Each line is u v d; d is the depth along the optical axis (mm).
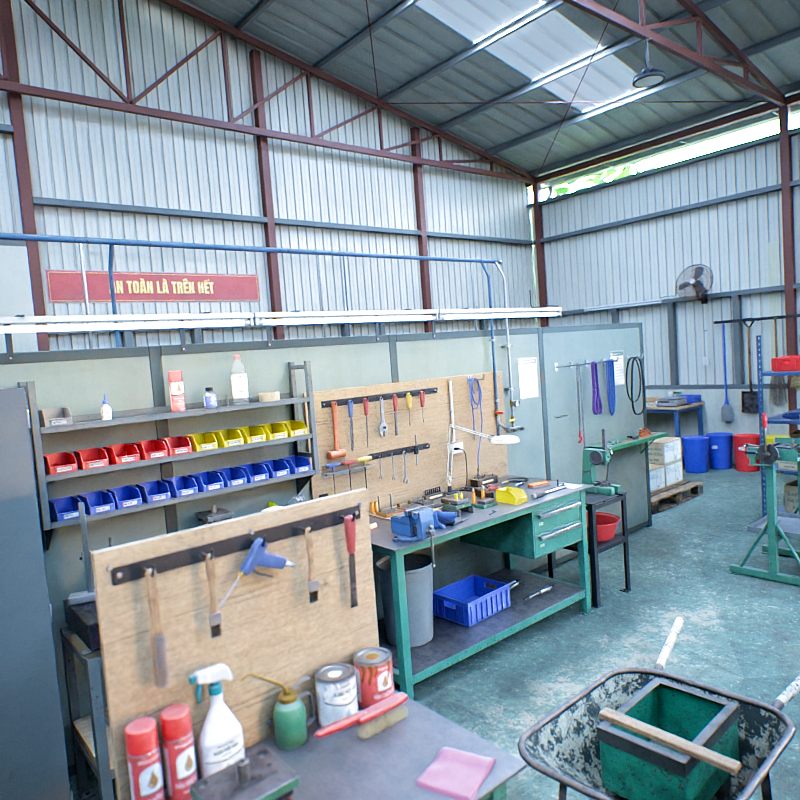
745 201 8415
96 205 6510
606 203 9942
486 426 4650
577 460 5407
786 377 8252
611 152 9925
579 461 5426
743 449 8176
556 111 8885
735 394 8659
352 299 8669
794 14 6589
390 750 1566
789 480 7580
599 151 9829
